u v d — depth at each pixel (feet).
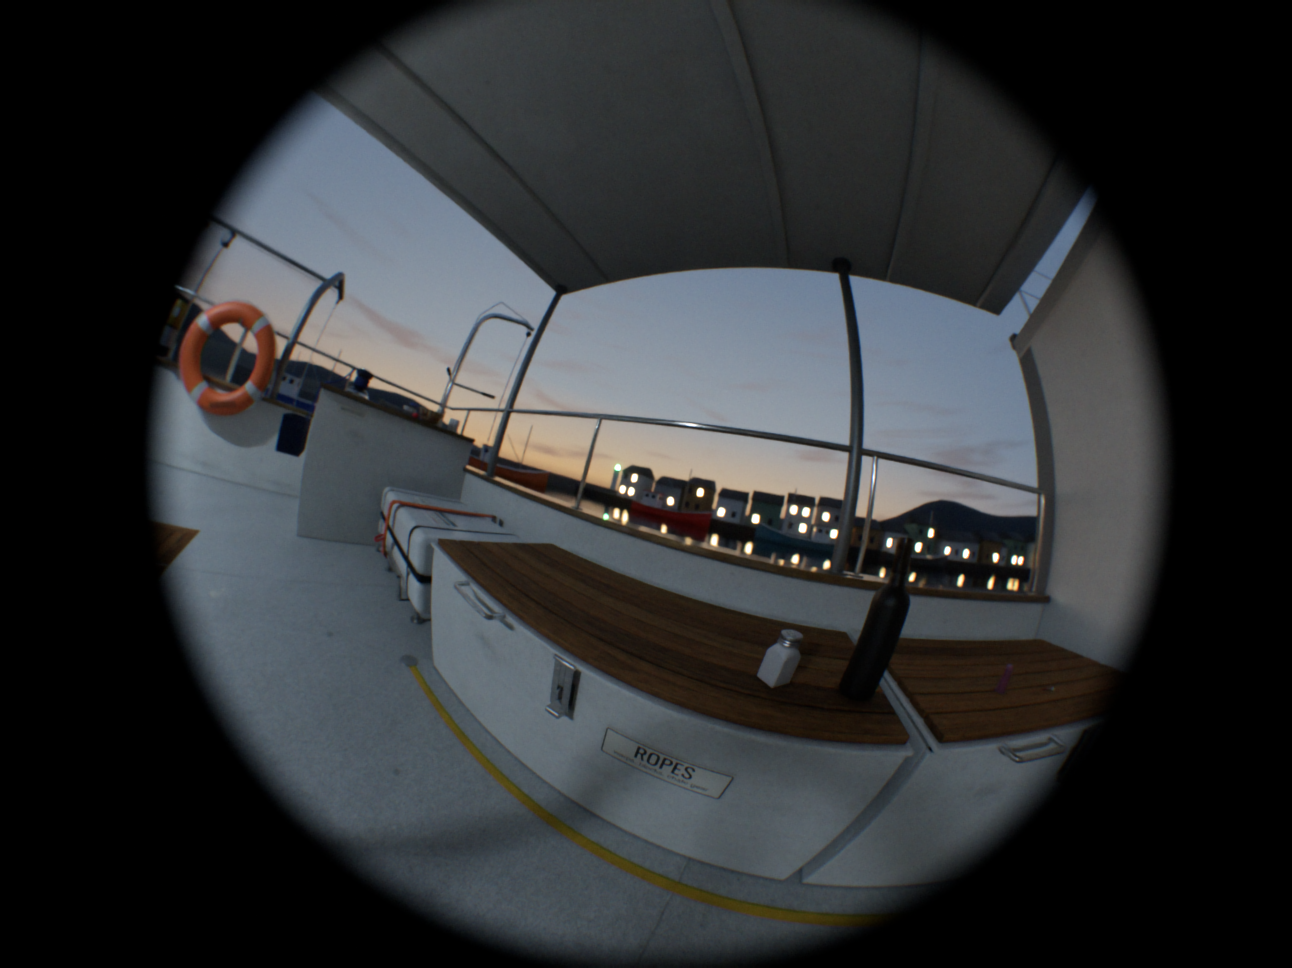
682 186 2.743
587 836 0.614
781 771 0.642
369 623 1.640
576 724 1.069
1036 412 1.450
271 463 1.872
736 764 0.733
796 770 0.618
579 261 4.850
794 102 0.978
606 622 1.658
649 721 0.947
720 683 1.111
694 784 0.748
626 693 0.990
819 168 1.763
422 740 0.841
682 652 1.432
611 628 1.558
